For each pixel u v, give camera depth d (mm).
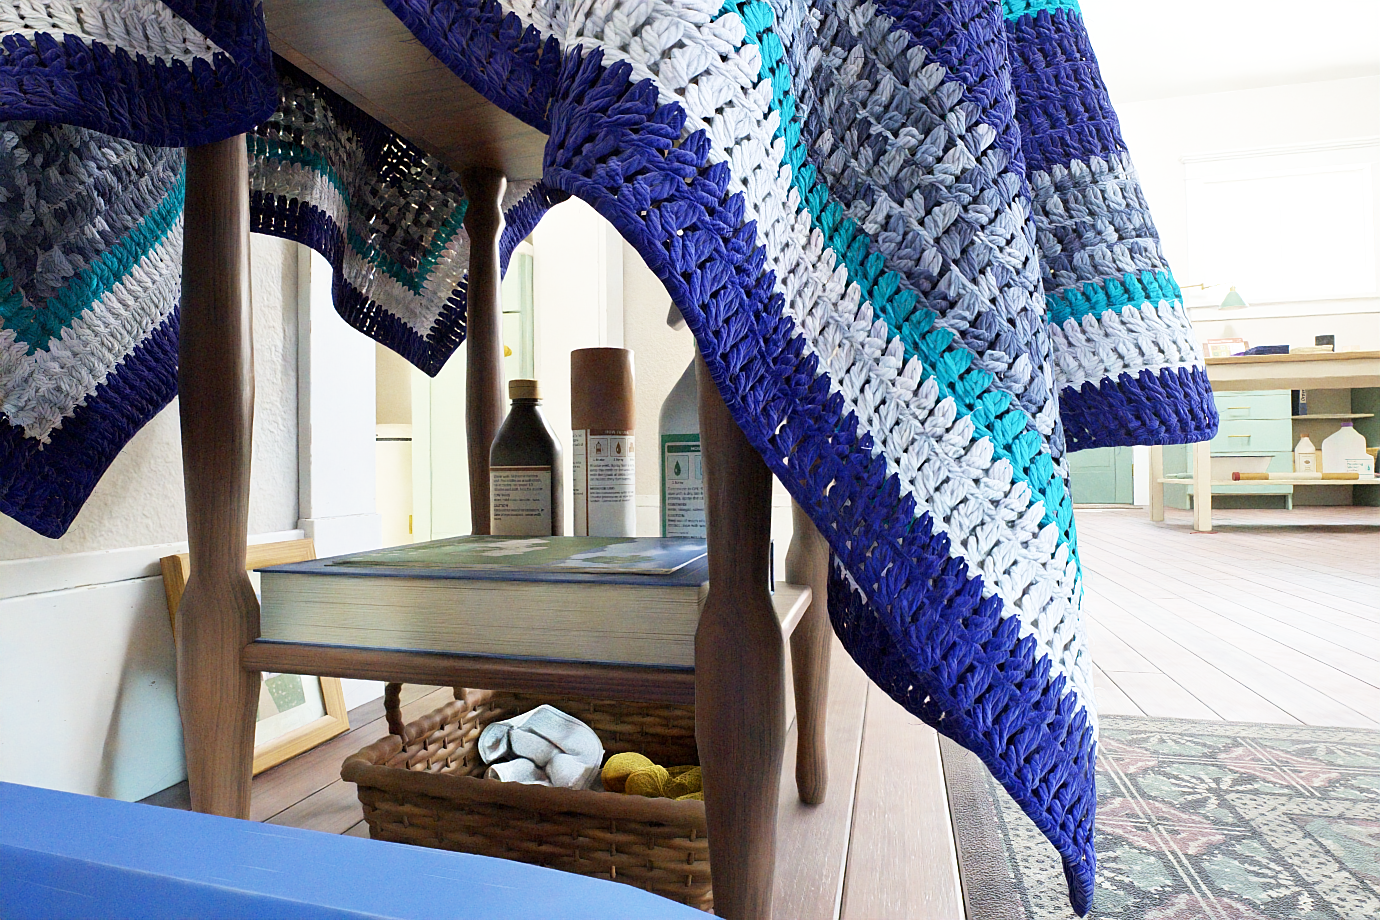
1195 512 3284
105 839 112
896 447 252
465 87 598
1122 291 385
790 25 254
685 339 1931
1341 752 750
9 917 107
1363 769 707
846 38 275
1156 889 516
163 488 740
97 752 652
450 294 829
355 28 514
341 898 97
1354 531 3118
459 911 94
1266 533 3099
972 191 263
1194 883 522
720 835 363
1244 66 4833
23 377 400
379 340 867
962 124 265
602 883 100
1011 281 263
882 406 257
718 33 224
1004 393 254
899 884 542
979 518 246
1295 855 555
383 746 566
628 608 402
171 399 484
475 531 763
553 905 95
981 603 250
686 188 219
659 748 688
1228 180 5219
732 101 227
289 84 705
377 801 524
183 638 444
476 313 761
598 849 481
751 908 361
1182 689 994
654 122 216
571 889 99
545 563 454
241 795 459
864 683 1050
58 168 415
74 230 425
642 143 214
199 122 351
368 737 857
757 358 252
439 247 829
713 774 362
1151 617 1460
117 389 451
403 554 511
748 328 247
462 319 831
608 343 1864
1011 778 240
